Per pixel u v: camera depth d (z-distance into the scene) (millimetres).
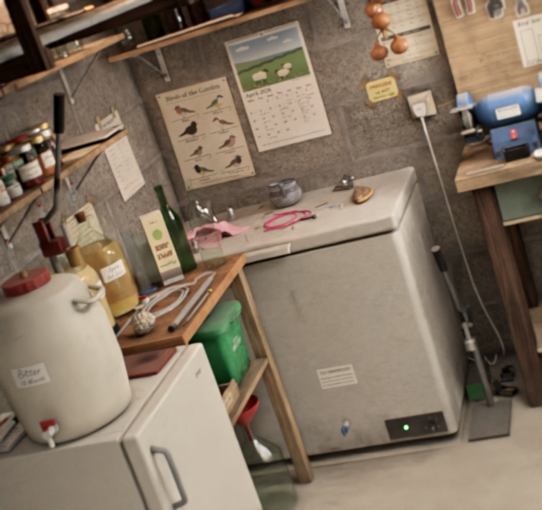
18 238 3111
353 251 3457
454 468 3457
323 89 3926
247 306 3476
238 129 4066
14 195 2798
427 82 3817
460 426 3703
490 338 4118
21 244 3119
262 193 4142
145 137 4085
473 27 3650
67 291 2454
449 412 3590
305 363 3655
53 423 2418
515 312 3551
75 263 2732
